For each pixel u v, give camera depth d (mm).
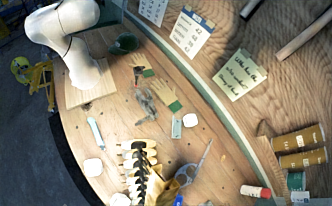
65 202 537
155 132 466
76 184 711
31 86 572
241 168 491
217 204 366
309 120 157
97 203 697
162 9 439
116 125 421
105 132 391
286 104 225
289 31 135
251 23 214
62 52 222
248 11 176
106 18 797
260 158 378
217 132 550
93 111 409
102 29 686
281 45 175
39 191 426
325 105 100
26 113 721
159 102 544
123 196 272
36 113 809
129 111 470
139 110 489
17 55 835
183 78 575
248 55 277
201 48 416
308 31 77
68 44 226
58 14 130
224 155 502
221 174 459
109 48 580
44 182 523
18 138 533
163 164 409
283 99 230
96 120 398
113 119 428
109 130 401
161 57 633
